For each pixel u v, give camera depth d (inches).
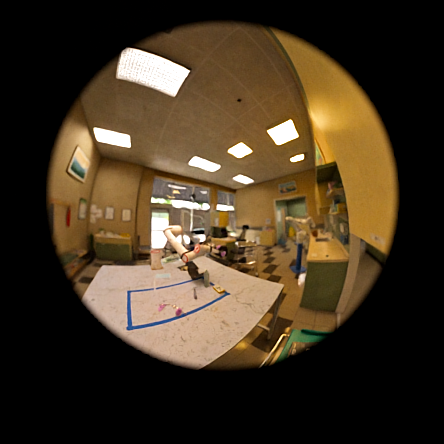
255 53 21.55
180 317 13.31
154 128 72.46
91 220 68.02
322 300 23.33
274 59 22.62
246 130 84.90
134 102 41.26
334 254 32.23
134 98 38.71
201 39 14.27
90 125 37.12
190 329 10.26
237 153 122.77
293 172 169.59
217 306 18.75
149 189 138.96
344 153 8.11
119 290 14.60
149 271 32.30
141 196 128.77
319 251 43.11
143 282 23.57
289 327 19.45
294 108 53.17
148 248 104.50
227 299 21.77
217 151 118.55
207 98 53.16
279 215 212.73
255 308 16.87
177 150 110.79
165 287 24.48
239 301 20.54
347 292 14.63
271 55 20.69
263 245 184.86
